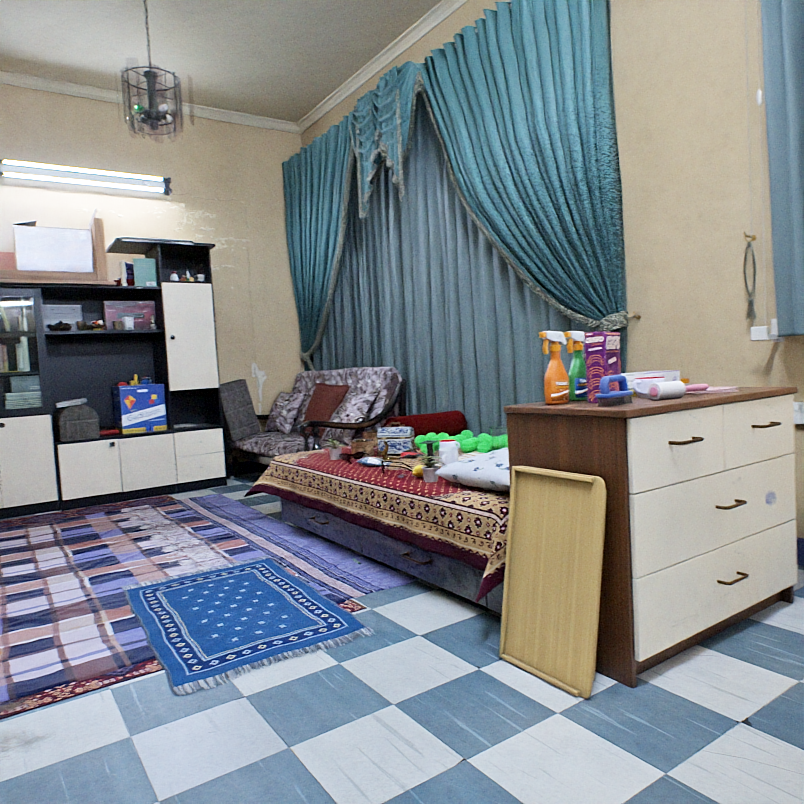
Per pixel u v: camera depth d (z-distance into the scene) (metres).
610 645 1.716
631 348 3.106
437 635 2.065
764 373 2.588
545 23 3.139
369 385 4.582
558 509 1.751
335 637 2.085
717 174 2.685
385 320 4.818
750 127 2.557
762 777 1.295
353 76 4.925
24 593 2.701
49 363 4.764
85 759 1.491
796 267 2.249
